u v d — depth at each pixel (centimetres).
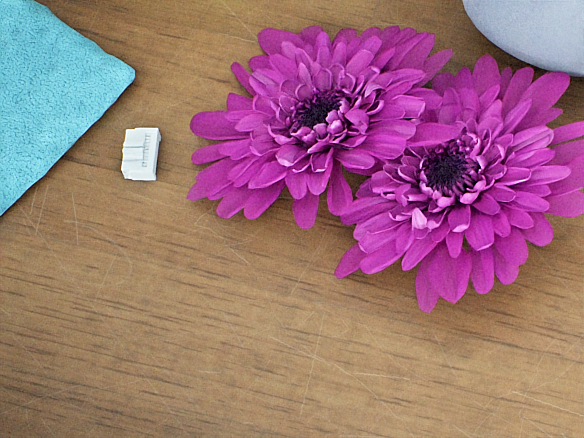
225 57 55.1
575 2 49.3
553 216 51.6
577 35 49.9
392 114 50.6
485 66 54.4
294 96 52.3
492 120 50.5
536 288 50.5
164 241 51.9
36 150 52.8
